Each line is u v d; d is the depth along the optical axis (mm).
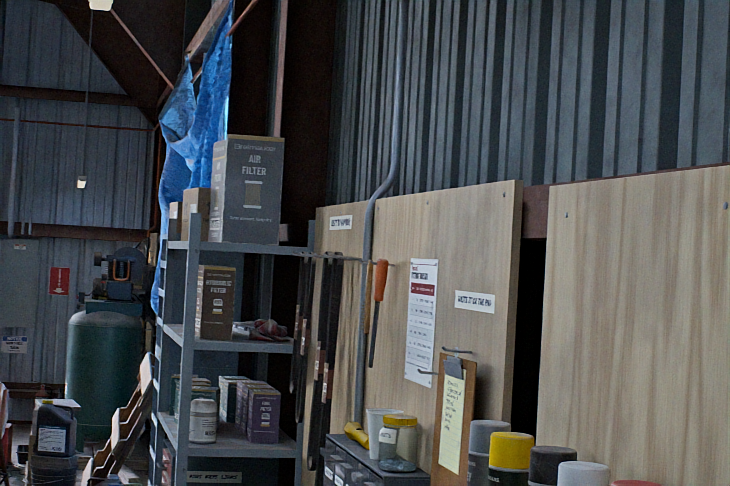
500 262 2295
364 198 4345
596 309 1871
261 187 4110
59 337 12350
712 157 2003
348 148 4643
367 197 4301
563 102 2630
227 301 4064
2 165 12229
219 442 4094
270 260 4918
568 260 1986
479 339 2385
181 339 4052
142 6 9709
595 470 1541
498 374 2271
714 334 1527
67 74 12374
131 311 10362
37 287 12306
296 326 3936
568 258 1986
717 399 1511
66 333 12371
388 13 4159
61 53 12391
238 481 4414
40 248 12314
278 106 5031
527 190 2794
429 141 3598
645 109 2261
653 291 1693
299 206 5048
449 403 2439
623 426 1758
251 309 6712
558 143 2657
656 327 1678
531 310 2776
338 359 3577
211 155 6802
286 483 5033
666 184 1674
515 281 2248
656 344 1675
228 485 4406
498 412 2259
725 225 1516
